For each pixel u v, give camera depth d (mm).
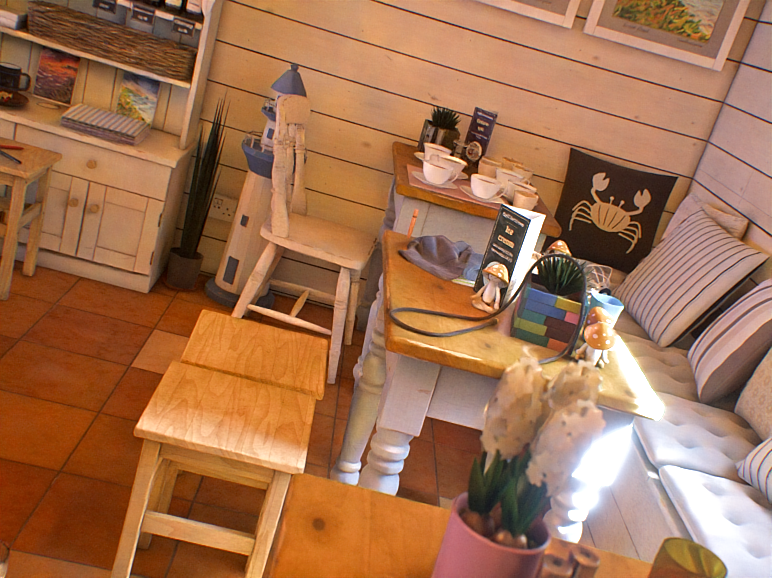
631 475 2477
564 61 3801
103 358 3131
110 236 3618
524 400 1043
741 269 3054
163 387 2074
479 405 1936
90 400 2867
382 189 3959
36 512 2329
